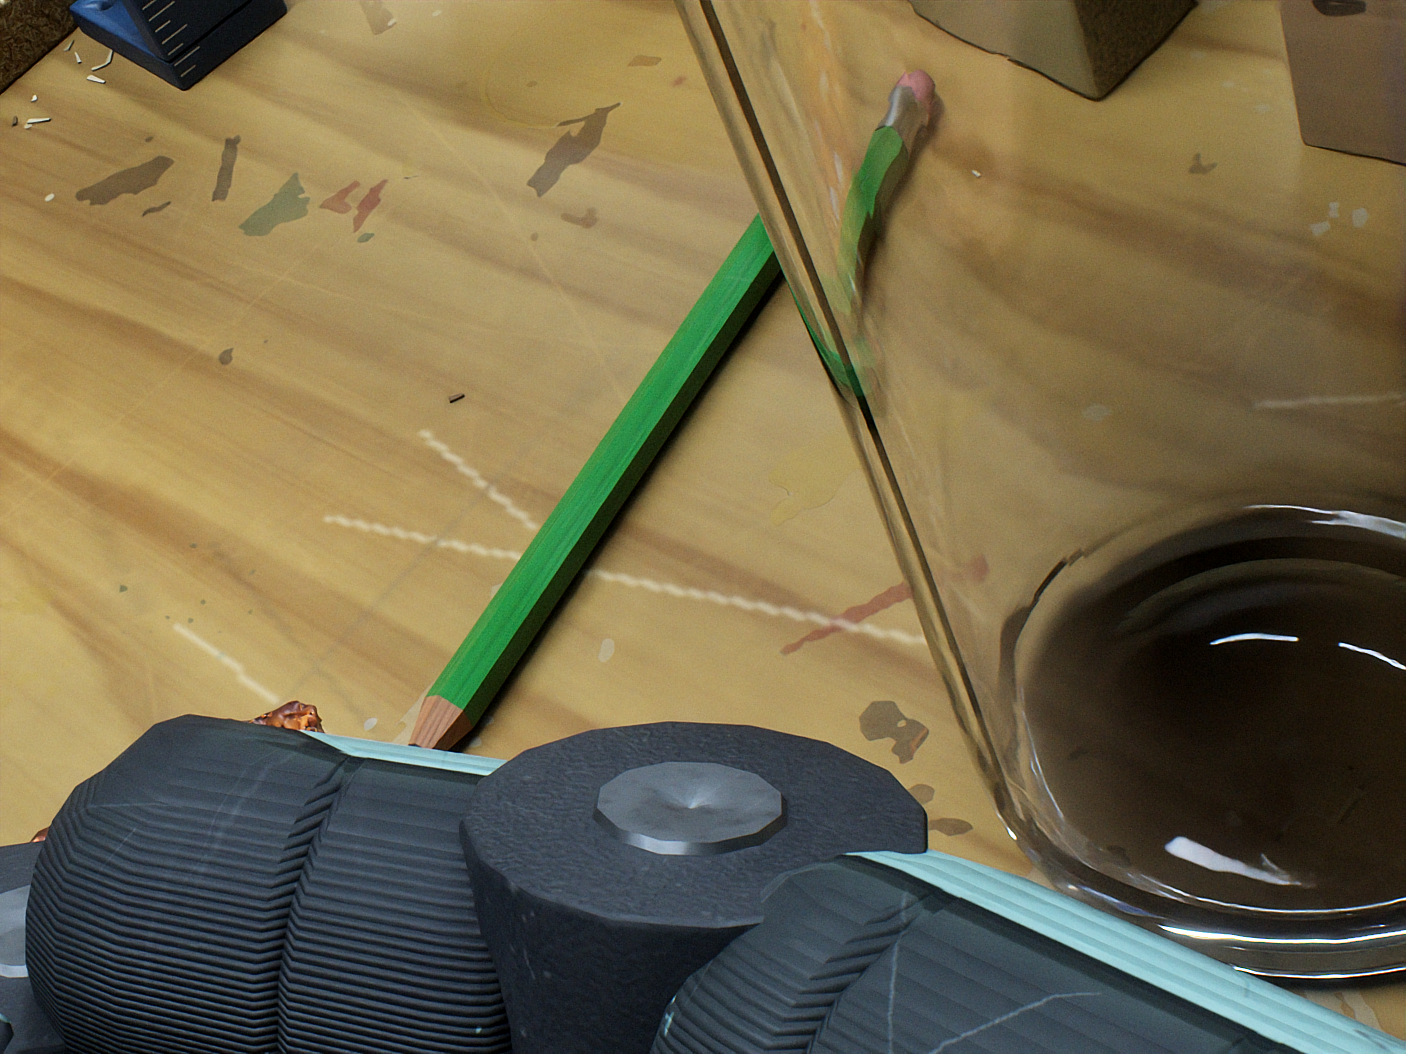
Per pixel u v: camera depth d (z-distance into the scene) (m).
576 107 0.378
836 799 0.096
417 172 0.385
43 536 0.355
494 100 0.391
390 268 0.367
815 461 0.291
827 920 0.084
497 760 0.106
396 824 0.099
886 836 0.092
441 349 0.345
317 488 0.333
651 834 0.093
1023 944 0.081
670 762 0.100
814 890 0.086
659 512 0.297
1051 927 0.082
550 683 0.282
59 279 0.413
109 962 0.102
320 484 0.333
